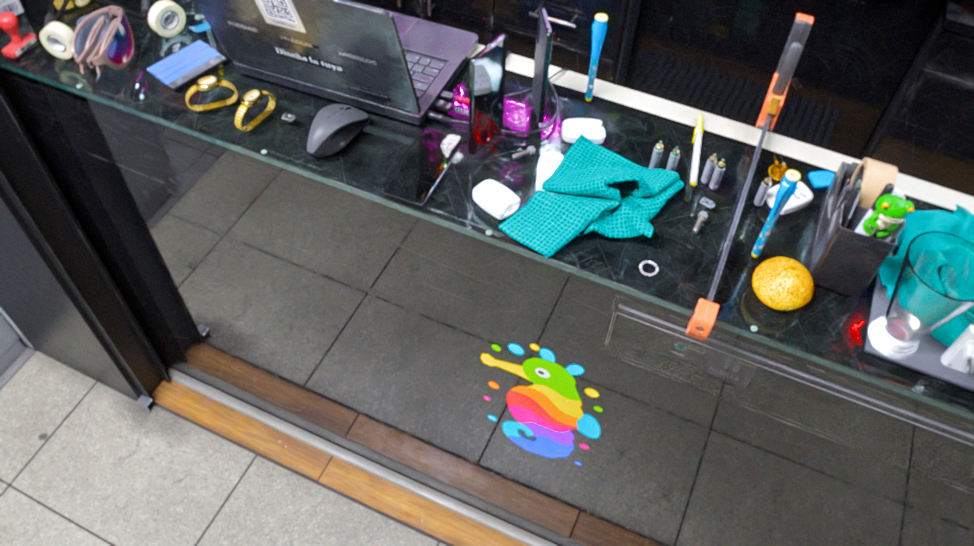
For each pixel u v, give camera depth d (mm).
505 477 1557
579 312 1029
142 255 1518
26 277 1566
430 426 1526
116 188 1349
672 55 2000
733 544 1347
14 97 1265
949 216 991
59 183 1439
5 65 1175
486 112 1027
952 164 1795
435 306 1176
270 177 1107
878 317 907
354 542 1714
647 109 1137
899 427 1013
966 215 982
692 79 2027
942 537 1055
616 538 1550
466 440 1502
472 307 1133
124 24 1157
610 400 1161
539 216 988
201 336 1709
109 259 1611
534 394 1247
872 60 1773
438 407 1443
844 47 1780
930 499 1001
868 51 1761
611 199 977
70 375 1954
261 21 1009
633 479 1323
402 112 1090
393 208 1034
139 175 1275
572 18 1884
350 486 1796
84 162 1328
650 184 1010
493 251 1010
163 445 1844
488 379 1277
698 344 1017
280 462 1827
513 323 1118
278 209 1163
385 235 1091
